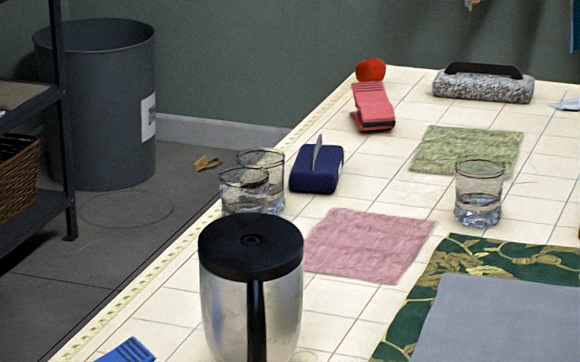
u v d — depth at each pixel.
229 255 1.664
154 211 4.466
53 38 4.055
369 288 2.026
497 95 2.770
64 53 4.426
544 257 2.082
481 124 2.663
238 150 4.962
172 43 4.918
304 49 4.745
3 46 4.636
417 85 2.884
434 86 2.800
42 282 4.002
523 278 2.017
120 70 4.467
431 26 4.553
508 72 2.786
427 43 4.579
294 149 2.550
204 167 4.779
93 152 4.557
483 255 2.090
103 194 4.601
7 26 4.644
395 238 2.180
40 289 3.961
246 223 1.725
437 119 2.691
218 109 4.950
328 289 2.024
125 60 4.465
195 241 2.183
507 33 4.470
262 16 4.755
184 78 4.953
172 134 5.040
